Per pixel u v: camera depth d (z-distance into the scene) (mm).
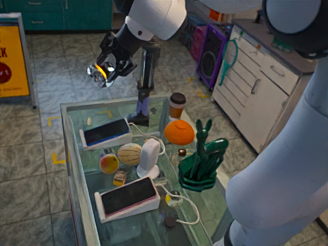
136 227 1272
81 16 3569
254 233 579
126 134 1002
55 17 3464
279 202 452
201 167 862
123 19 4107
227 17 3216
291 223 560
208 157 838
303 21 327
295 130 434
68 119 1108
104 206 803
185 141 1060
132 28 762
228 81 2679
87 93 2803
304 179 436
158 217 1326
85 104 1177
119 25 3924
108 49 848
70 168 1379
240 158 2428
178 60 3614
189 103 2933
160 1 633
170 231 1282
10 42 2219
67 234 1708
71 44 3512
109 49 846
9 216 1739
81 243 1170
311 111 403
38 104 2568
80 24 3628
